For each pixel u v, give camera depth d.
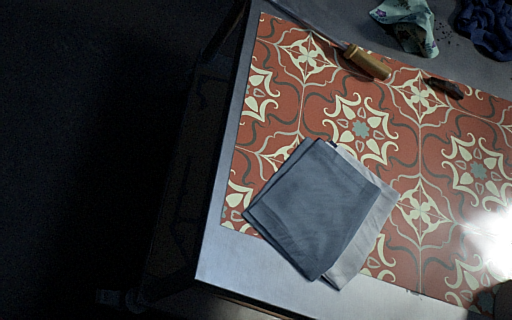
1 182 1.699
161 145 1.867
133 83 1.960
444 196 0.989
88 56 1.975
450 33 1.189
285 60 1.062
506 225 0.986
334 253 0.875
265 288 0.846
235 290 0.836
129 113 1.900
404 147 1.022
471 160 1.039
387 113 1.051
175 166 1.513
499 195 1.014
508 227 0.985
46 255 1.624
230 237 0.874
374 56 1.113
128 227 1.712
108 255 1.660
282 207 0.903
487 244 0.960
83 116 1.860
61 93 1.884
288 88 1.032
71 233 1.668
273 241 0.880
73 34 2.006
